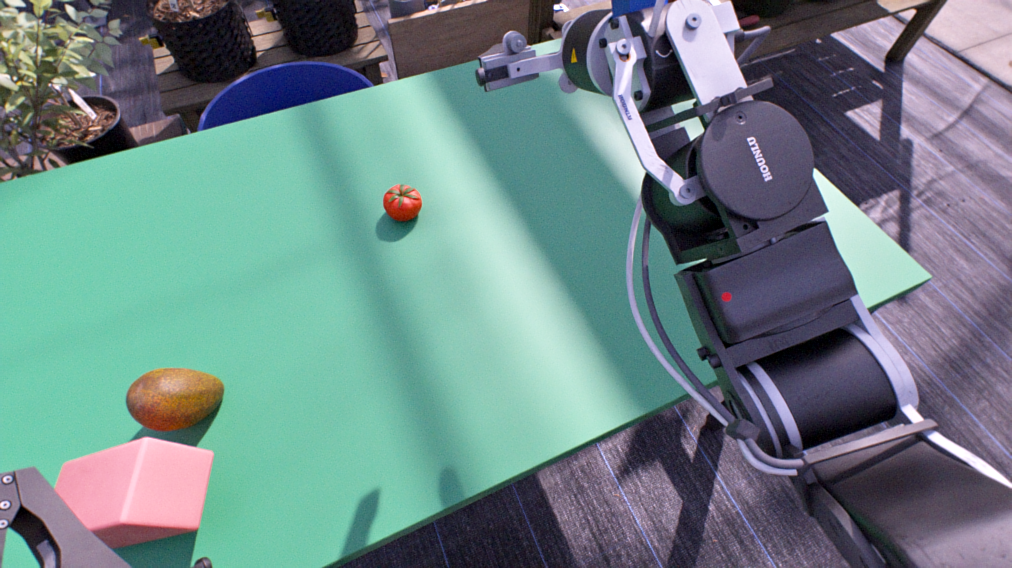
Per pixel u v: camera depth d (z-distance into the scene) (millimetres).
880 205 1826
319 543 545
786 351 295
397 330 685
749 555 1213
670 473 1313
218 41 1363
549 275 737
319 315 696
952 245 1731
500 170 850
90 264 737
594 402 634
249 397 632
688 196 267
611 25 289
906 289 733
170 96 1409
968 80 2231
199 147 871
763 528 1246
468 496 572
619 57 271
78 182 823
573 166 858
